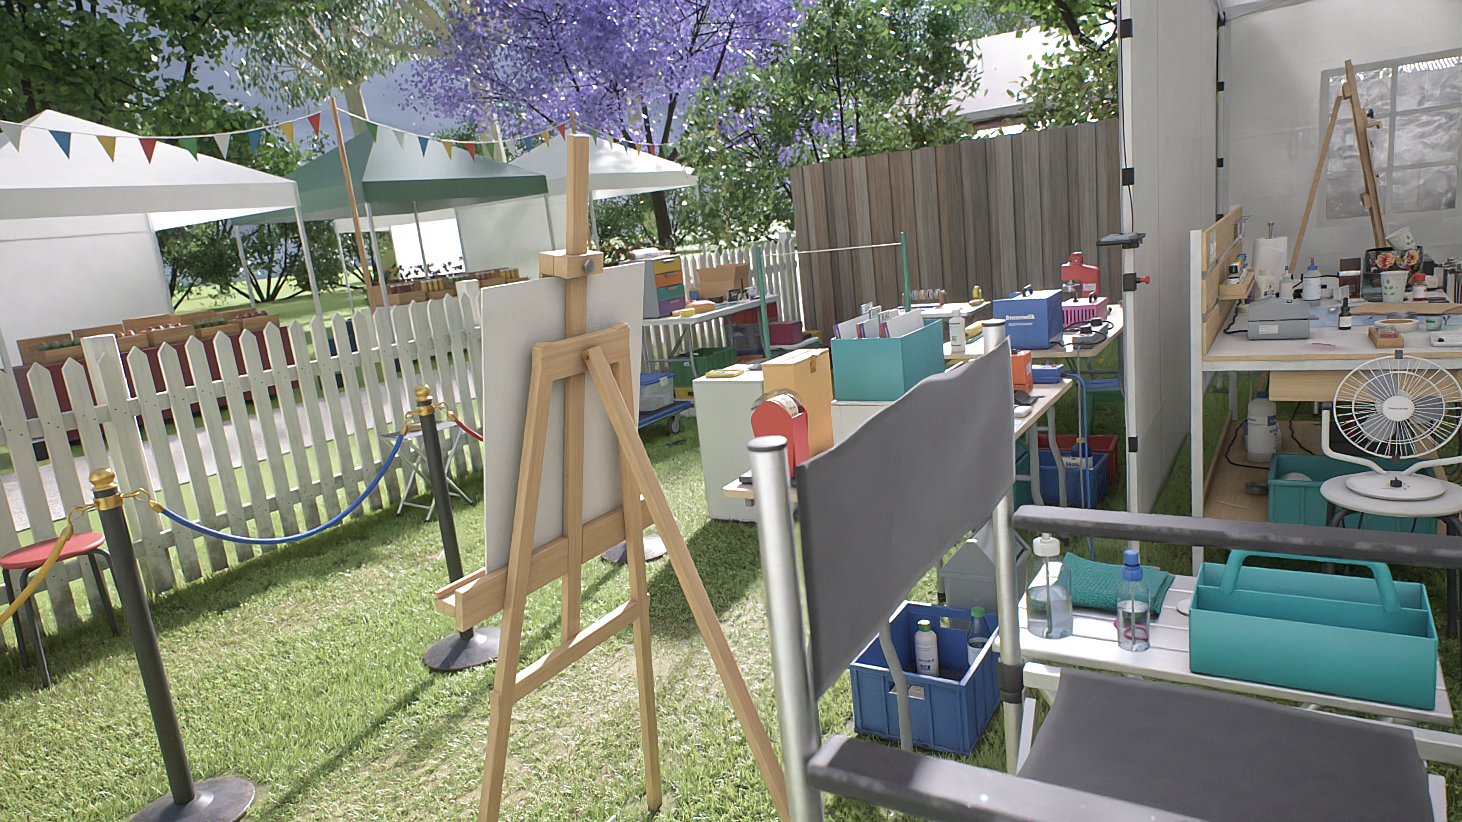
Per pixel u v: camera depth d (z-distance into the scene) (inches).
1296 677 43.02
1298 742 36.31
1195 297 107.12
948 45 402.31
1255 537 36.73
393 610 137.86
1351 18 184.53
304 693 115.24
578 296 59.35
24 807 97.45
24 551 128.89
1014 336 129.71
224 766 99.88
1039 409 94.73
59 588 140.79
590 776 90.30
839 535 26.32
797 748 25.51
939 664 102.24
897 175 312.59
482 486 201.27
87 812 93.79
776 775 59.91
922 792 23.25
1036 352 126.71
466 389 206.73
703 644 115.55
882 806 23.83
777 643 24.96
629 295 65.06
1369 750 35.36
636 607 72.59
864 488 27.86
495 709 60.67
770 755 60.09
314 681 117.07
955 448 34.78
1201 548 113.26
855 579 27.33
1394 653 40.70
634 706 102.54
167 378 153.13
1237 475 131.52
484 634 122.85
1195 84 165.48
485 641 120.67
